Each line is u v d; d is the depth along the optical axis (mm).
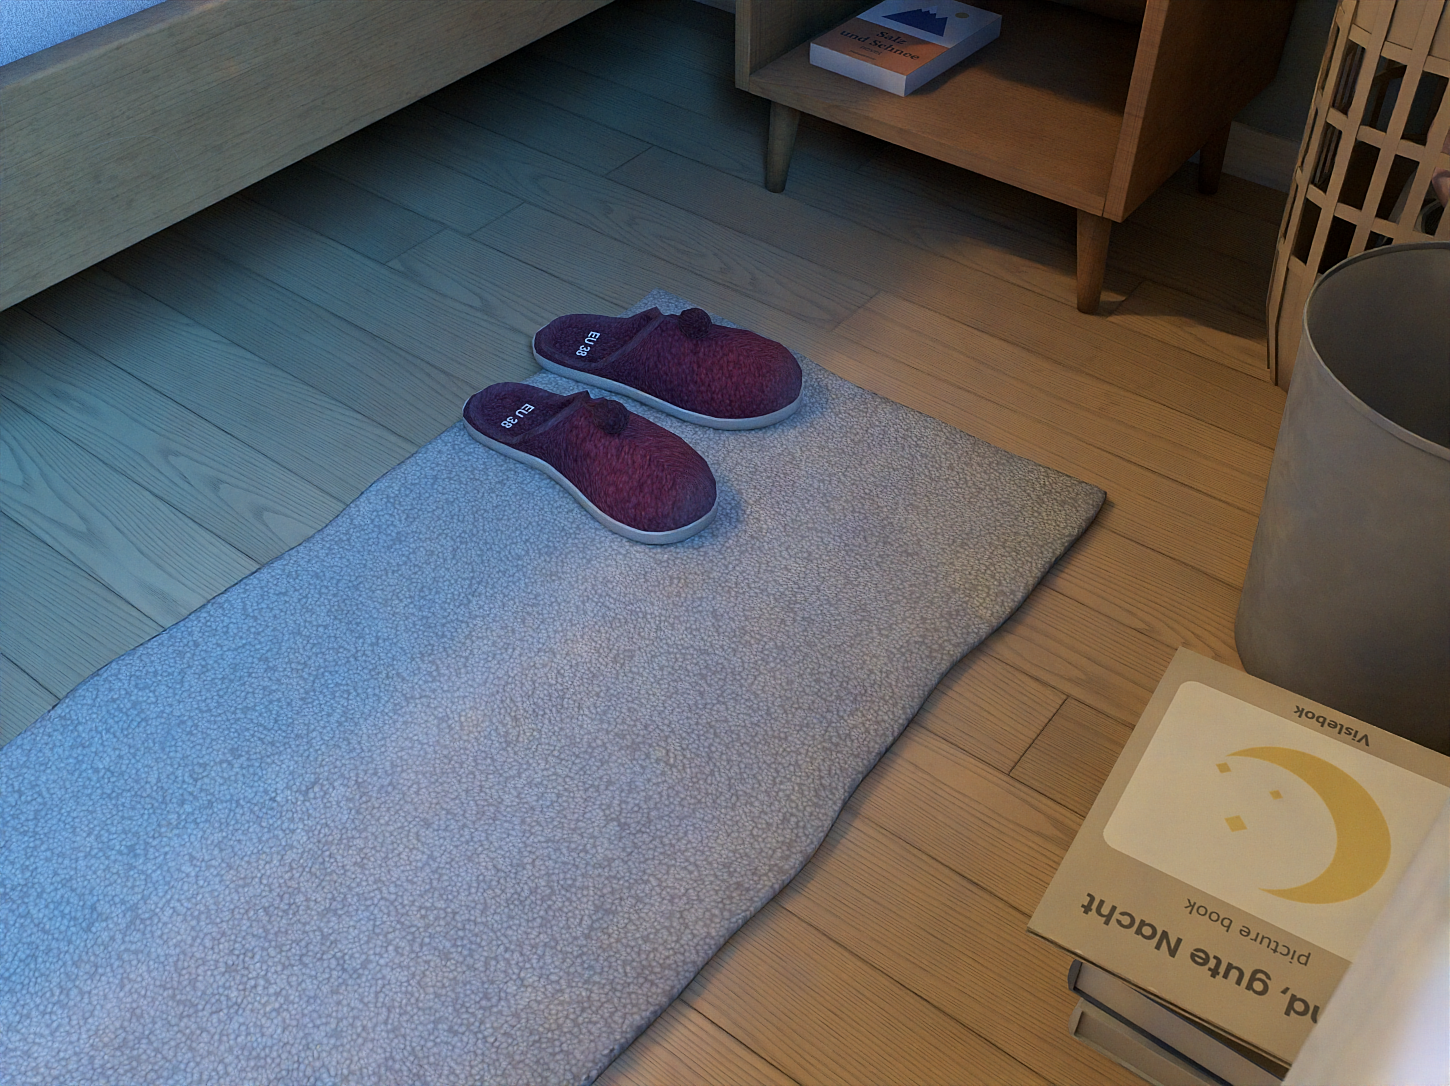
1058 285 1510
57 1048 886
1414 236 1178
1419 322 1055
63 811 1014
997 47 1580
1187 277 1522
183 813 1013
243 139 1140
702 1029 903
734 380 1298
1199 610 1168
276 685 1099
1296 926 815
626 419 1211
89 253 1072
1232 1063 827
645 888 969
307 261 1541
